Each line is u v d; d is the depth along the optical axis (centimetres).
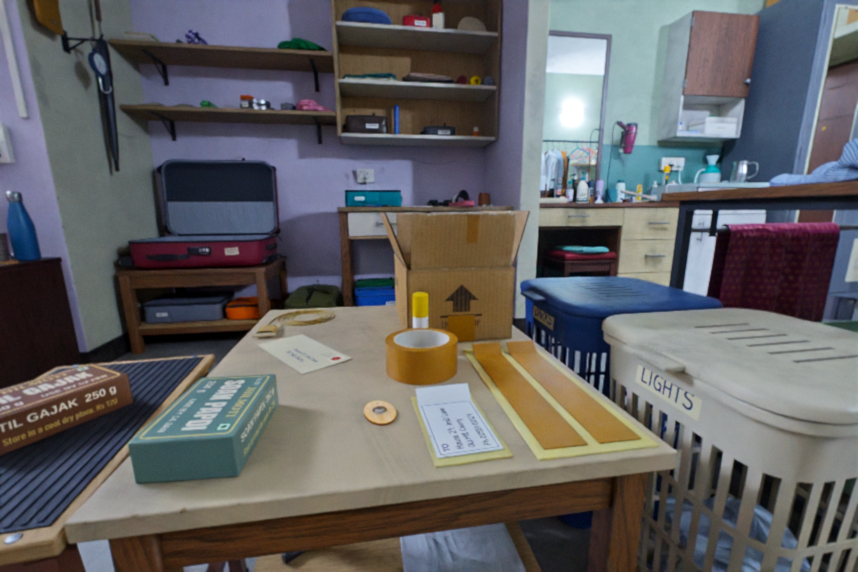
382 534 35.8
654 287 89.6
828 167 71.8
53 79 155.4
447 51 238.9
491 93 231.7
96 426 43.1
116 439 40.6
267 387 41.9
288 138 235.8
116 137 183.4
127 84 204.6
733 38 247.2
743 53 250.4
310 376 53.8
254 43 222.6
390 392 49.0
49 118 152.6
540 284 92.9
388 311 88.5
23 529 29.2
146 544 31.5
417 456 36.2
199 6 214.7
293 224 246.7
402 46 231.3
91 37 161.9
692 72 247.5
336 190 246.6
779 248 111.2
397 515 35.6
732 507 60.4
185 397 39.5
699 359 46.3
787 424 37.2
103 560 78.3
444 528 36.7
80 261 166.1
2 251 136.4
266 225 230.7
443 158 253.2
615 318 63.7
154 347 201.7
